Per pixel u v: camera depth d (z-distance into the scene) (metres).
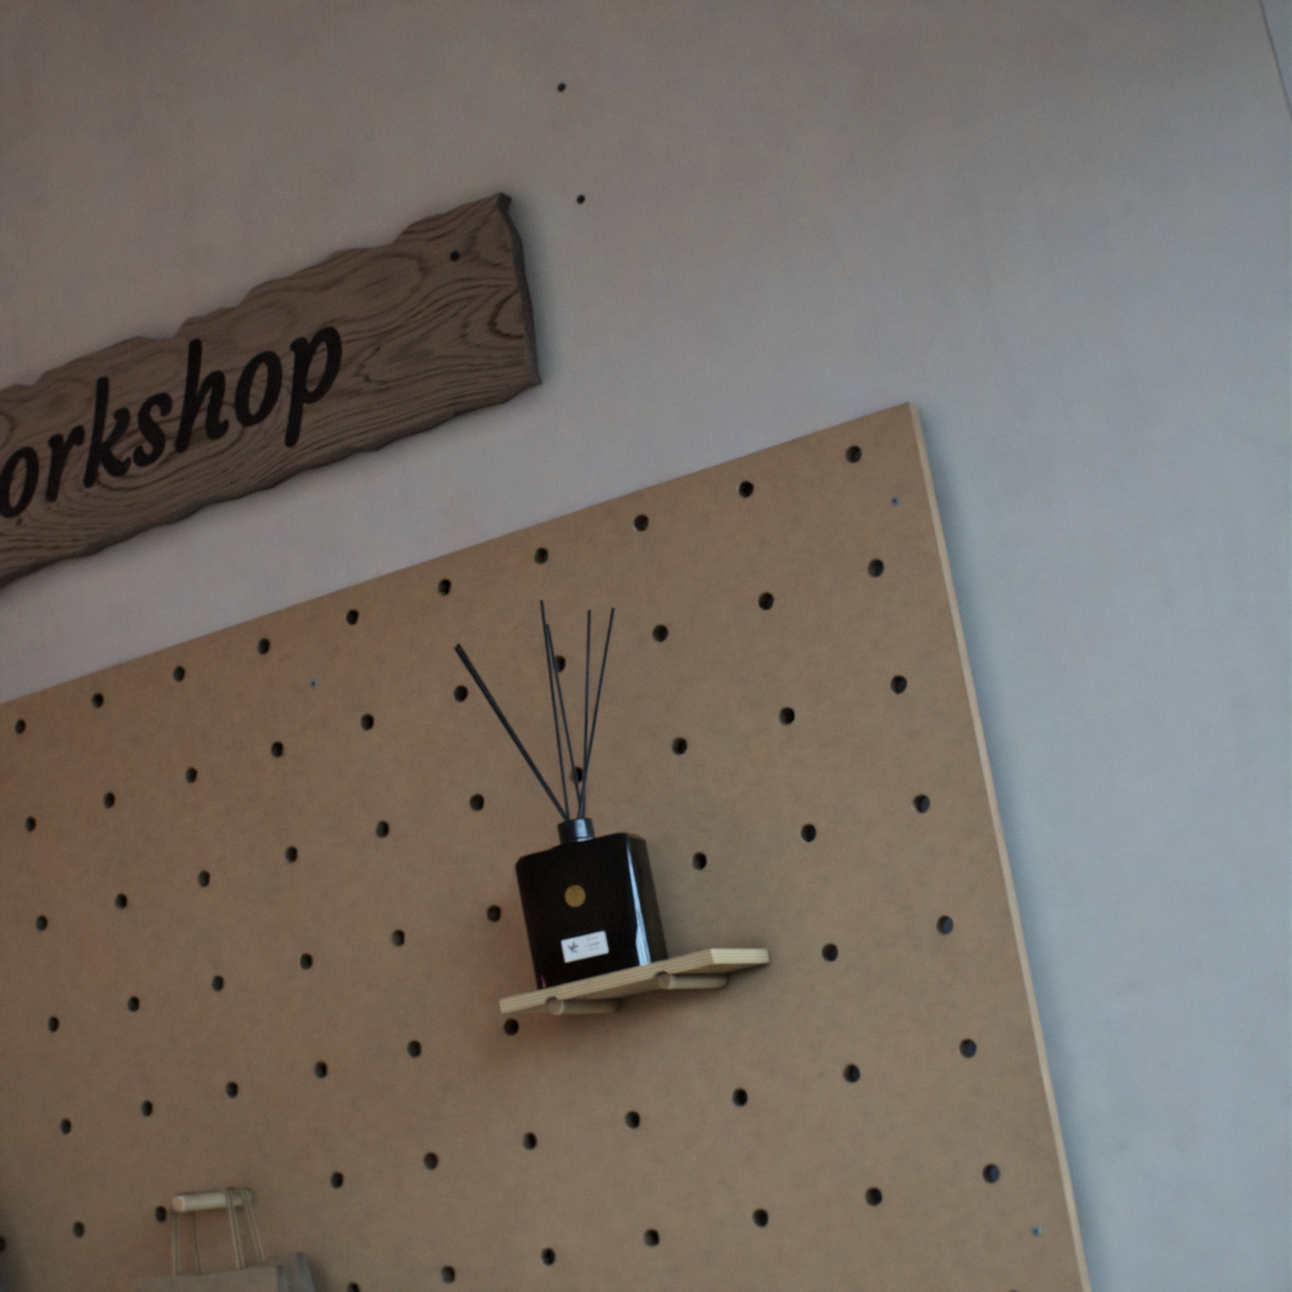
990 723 2.195
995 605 2.209
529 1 2.538
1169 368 2.166
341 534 2.547
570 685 2.353
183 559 2.638
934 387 2.267
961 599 2.225
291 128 2.658
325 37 2.655
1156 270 2.184
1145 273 2.189
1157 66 2.211
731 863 2.249
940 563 2.198
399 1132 2.368
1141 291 2.188
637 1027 2.268
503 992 2.338
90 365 2.708
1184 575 2.133
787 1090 2.191
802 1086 2.185
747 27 2.414
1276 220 2.139
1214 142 2.176
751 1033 2.215
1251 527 2.112
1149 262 2.188
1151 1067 2.083
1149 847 2.112
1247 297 2.142
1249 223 2.150
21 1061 2.595
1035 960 2.144
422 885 2.396
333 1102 2.407
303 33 2.670
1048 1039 2.128
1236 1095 2.046
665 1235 2.225
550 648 2.336
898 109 2.325
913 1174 2.126
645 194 2.439
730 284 2.380
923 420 2.267
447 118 2.564
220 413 2.613
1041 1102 2.083
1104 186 2.218
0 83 2.873
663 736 2.299
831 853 2.205
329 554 2.551
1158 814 2.113
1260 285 2.138
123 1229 2.503
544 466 2.447
